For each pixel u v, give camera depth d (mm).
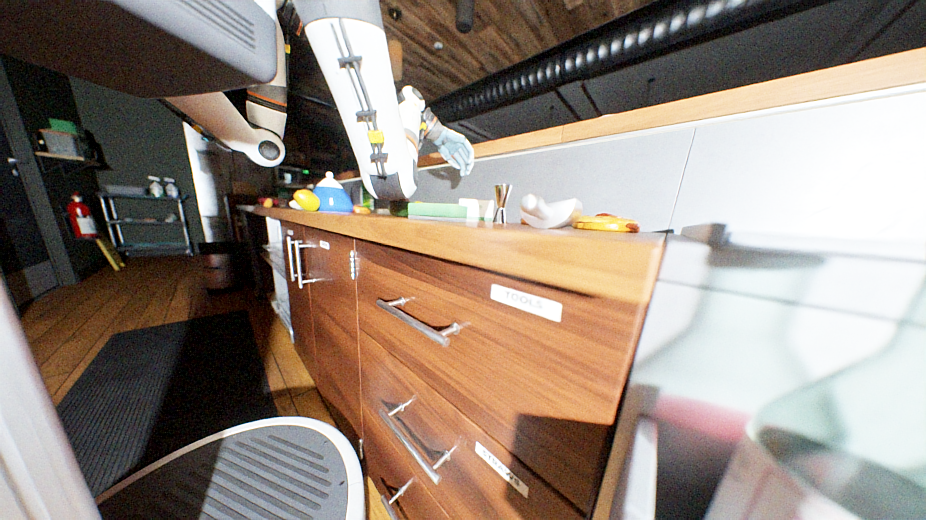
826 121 390
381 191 404
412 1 1864
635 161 567
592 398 198
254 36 244
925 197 343
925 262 118
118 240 3048
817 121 395
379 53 273
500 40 2217
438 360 343
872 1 2338
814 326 130
